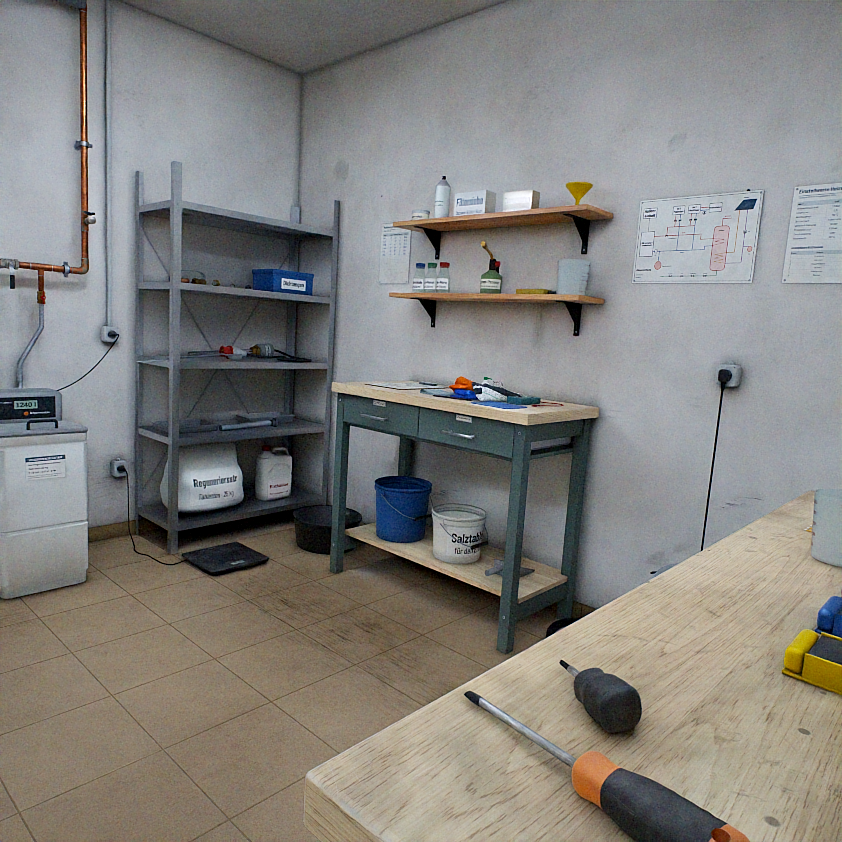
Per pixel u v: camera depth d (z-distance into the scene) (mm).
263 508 3438
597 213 2364
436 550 2698
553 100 2593
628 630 626
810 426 2040
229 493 3307
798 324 2047
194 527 3146
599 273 2501
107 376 3128
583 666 551
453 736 444
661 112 2303
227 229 3477
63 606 2468
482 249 2879
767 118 2073
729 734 467
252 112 3486
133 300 3168
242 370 3664
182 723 1809
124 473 3204
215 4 2908
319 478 3784
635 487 2451
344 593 2756
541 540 2755
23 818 1438
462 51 2890
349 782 393
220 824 1458
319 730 1817
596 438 2551
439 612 2631
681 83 2249
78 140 2893
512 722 448
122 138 3026
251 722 1833
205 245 3399
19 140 2730
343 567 3051
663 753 441
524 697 498
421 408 2534
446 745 434
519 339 2773
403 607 2656
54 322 2926
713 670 559
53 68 2784
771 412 2115
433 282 2931
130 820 1452
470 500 3011
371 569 3049
